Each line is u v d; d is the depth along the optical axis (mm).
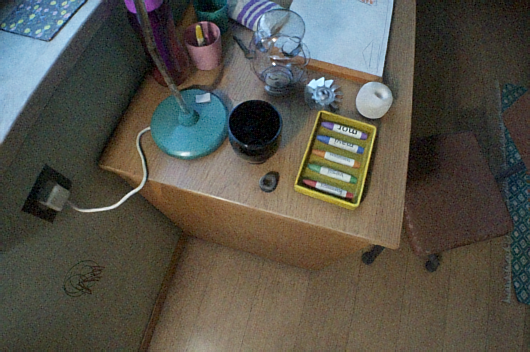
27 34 381
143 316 957
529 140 765
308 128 588
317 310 1118
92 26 412
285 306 1122
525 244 1218
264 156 488
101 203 599
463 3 1877
